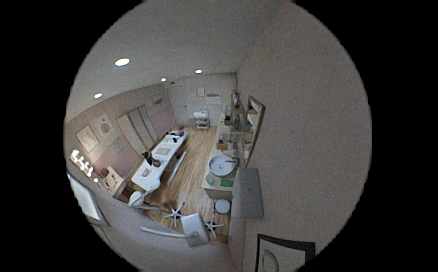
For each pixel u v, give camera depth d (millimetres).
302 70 112
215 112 3489
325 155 79
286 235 88
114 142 1216
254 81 560
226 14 127
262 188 344
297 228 73
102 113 826
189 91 3026
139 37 132
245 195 338
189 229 378
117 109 1252
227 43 429
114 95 1029
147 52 313
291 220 105
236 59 859
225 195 1074
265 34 206
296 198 126
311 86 102
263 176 364
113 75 313
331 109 64
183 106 3588
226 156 1208
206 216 1147
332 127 66
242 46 461
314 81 88
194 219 450
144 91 2065
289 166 191
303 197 106
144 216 819
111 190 616
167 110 3550
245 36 303
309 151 124
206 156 2427
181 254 270
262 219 243
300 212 93
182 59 716
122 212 423
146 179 1125
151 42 224
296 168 160
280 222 138
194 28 219
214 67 1421
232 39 362
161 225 830
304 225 62
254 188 362
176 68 1077
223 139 1699
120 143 1447
